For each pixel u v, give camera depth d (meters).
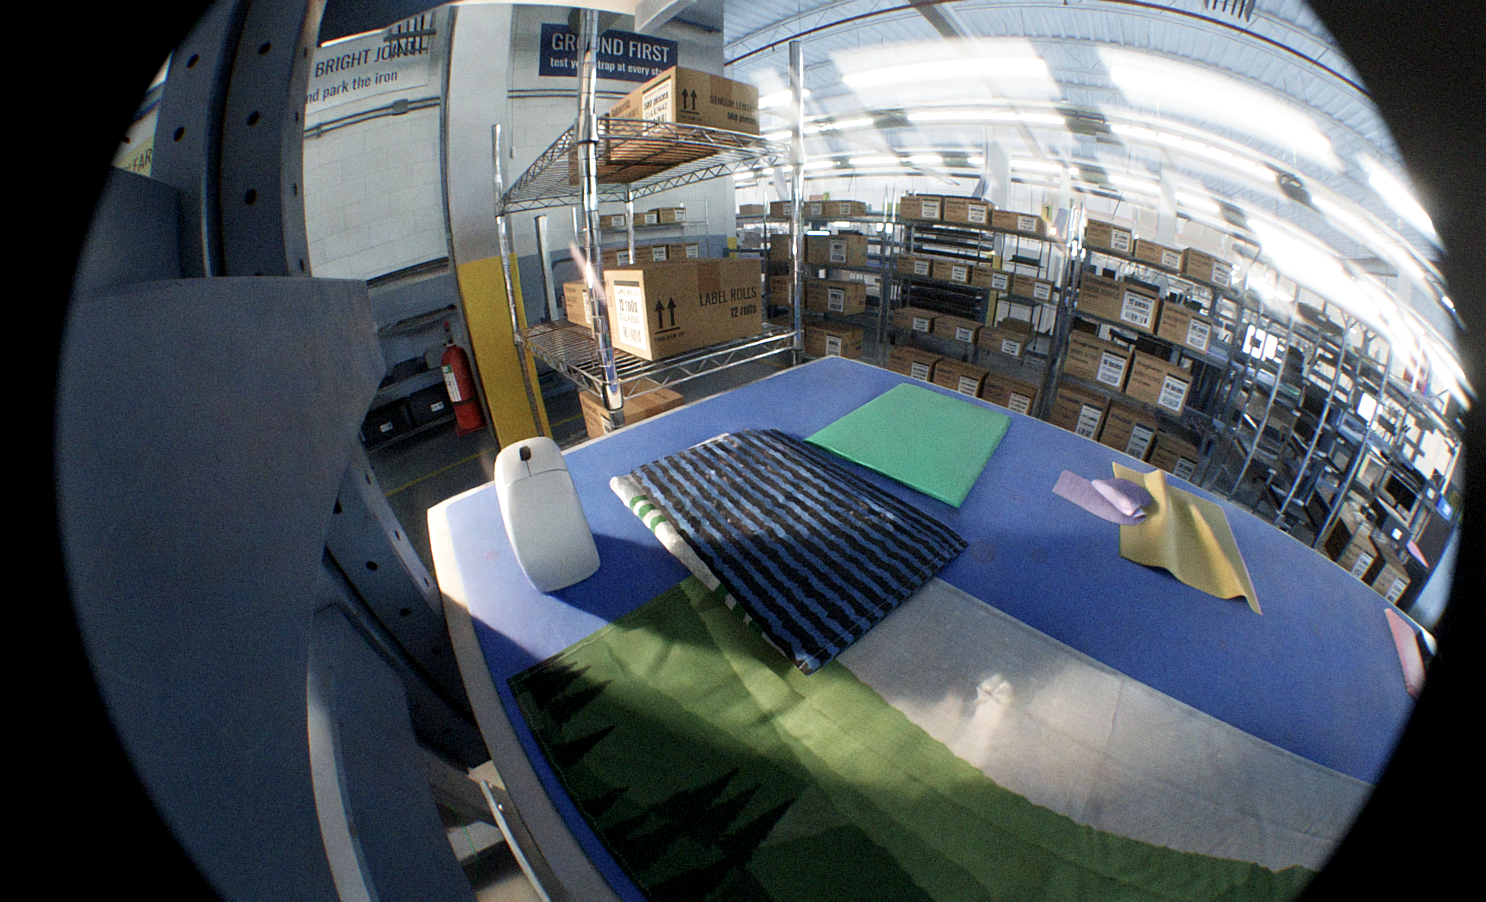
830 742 0.180
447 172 0.845
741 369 3.545
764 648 0.239
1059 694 0.179
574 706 0.194
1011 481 0.396
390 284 2.093
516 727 0.175
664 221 3.277
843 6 2.883
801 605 0.252
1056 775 0.133
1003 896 0.081
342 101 1.044
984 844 0.111
